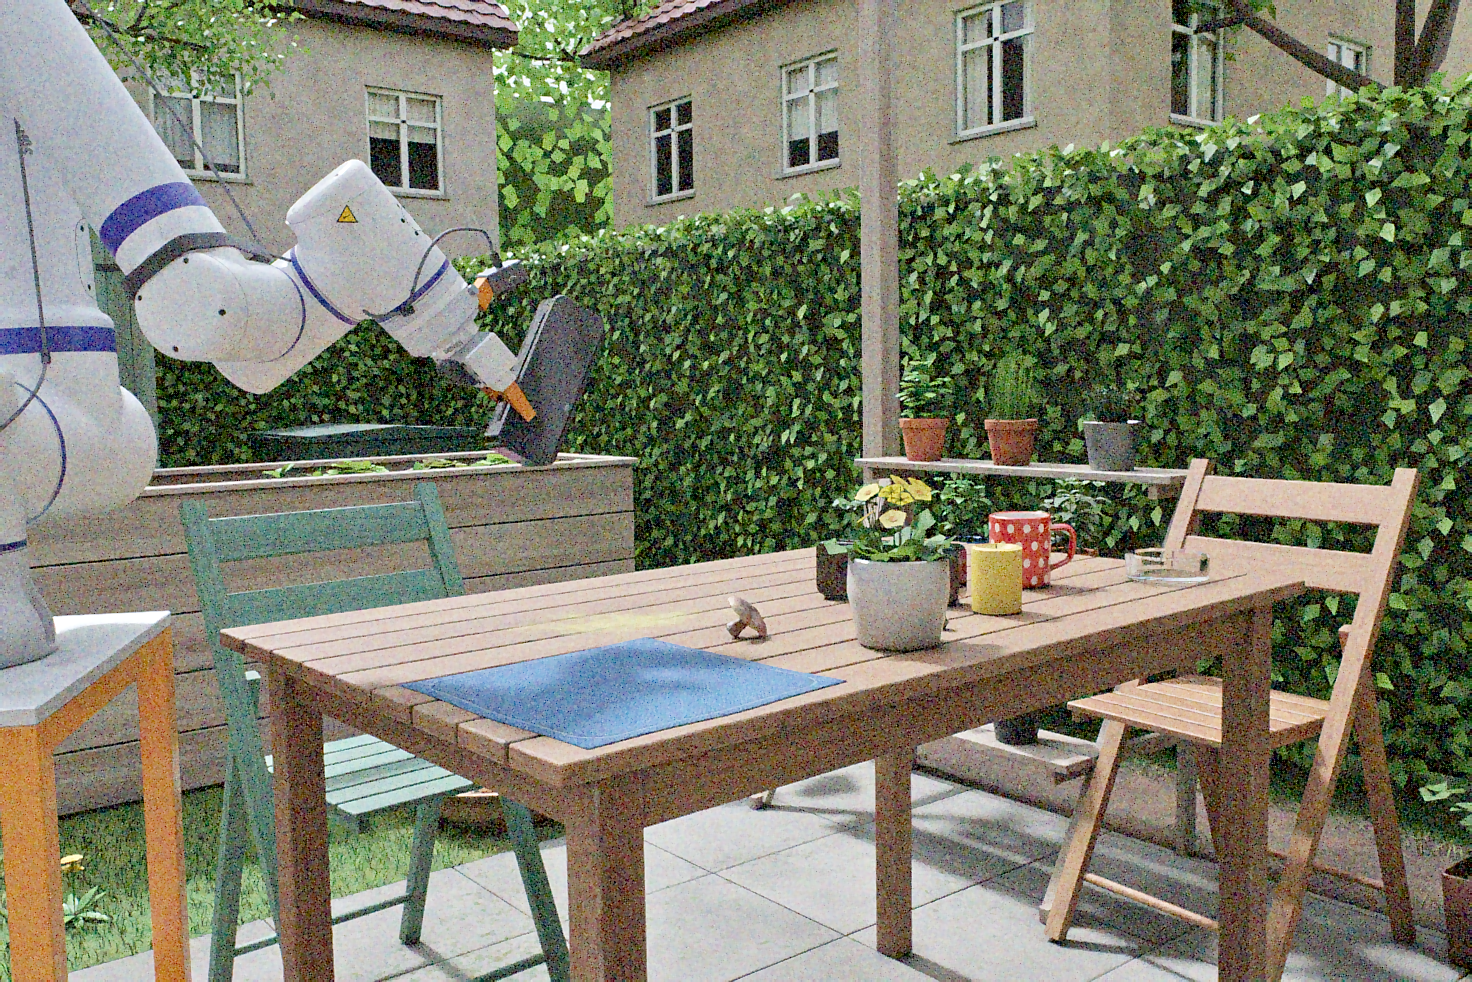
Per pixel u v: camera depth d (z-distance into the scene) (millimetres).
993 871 2634
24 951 1058
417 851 2273
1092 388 3426
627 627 1478
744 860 2721
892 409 3319
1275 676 3026
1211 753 2479
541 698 1147
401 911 2488
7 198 1309
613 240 5202
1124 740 2360
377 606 2087
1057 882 2406
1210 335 3117
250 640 1443
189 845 2875
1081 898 2490
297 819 1515
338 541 2091
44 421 1280
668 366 4926
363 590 2083
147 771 1464
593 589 1756
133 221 1151
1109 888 2257
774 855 2744
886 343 3292
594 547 3965
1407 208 2779
